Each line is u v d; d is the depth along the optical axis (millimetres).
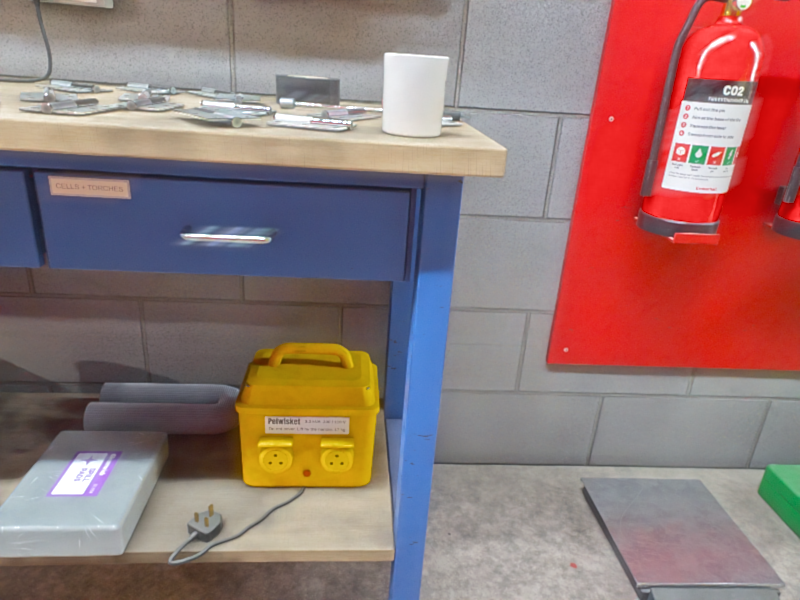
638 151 1275
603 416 1555
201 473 1158
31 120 669
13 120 668
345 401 1069
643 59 1205
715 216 1175
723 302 1429
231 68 1175
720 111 1087
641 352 1467
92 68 1160
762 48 1068
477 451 1571
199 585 1184
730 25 1070
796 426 1607
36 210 806
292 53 1172
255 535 1021
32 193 768
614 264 1372
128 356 1397
